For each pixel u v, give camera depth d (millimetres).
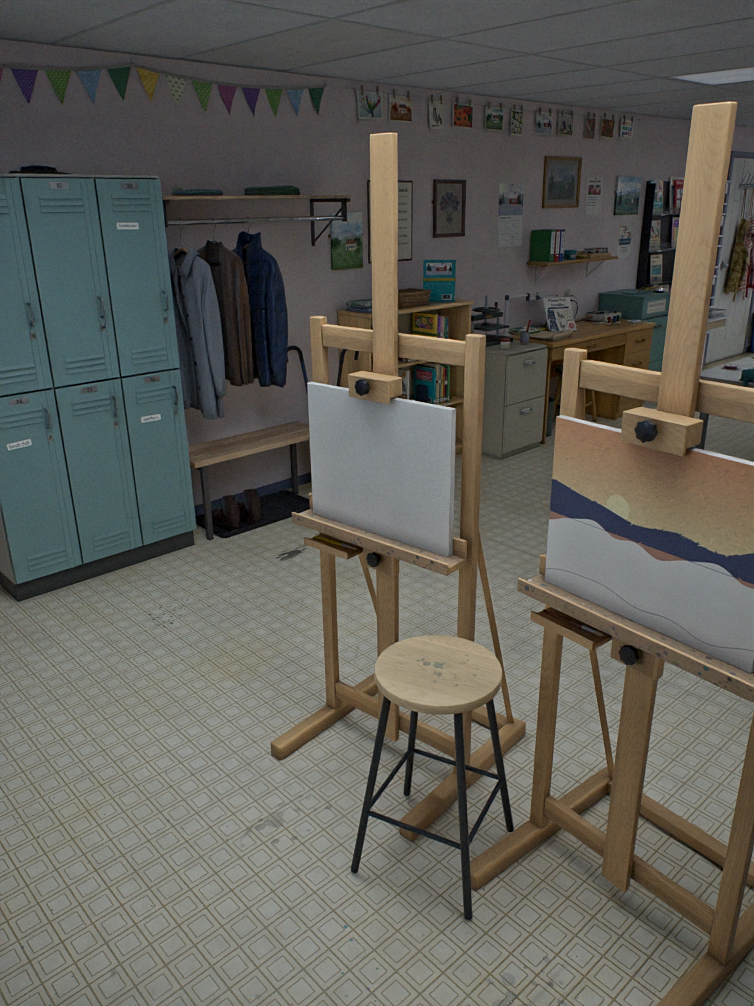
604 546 1700
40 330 3279
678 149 6981
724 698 2826
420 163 4977
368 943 1908
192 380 4045
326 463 2288
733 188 7838
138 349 3594
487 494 4796
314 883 2077
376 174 1929
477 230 5492
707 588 1526
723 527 1469
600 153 6222
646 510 1594
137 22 2991
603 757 2534
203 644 3203
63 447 3493
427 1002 1767
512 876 2093
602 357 6306
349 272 4815
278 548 4080
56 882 2088
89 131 3581
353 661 3075
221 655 3124
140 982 1818
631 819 1878
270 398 4656
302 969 1845
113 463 3656
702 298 1435
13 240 3119
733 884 1713
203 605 3512
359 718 2736
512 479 5047
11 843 2217
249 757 2550
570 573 1795
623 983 1805
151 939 1924
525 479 5045
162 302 3615
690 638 1583
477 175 5351
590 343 5791
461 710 1820
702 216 1399
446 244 5320
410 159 4913
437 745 2415
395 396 2050
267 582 3718
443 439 1981
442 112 4971
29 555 3497
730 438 5856
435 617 3392
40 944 1914
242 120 4077
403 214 4978
